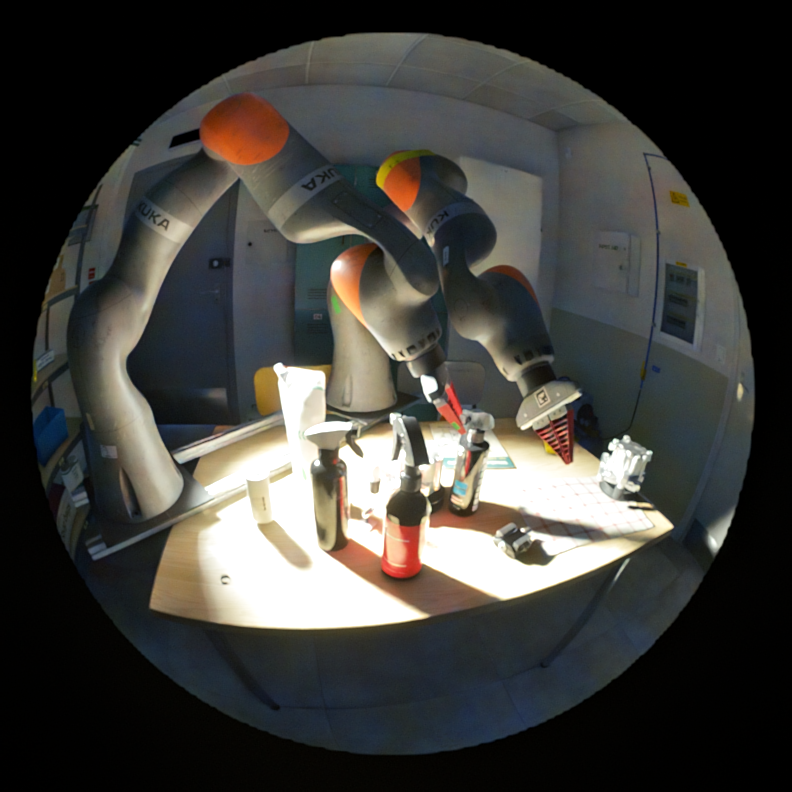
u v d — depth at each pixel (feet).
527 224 6.707
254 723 1.834
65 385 4.912
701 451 4.402
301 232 1.597
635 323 6.227
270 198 1.490
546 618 3.756
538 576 1.782
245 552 1.846
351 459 2.976
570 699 2.164
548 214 8.265
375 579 1.780
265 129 1.230
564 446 1.706
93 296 1.305
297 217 1.536
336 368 3.660
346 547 2.005
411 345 1.865
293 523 2.159
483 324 1.782
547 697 2.399
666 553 4.435
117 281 1.496
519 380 1.828
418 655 3.345
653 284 5.521
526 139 7.347
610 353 7.105
